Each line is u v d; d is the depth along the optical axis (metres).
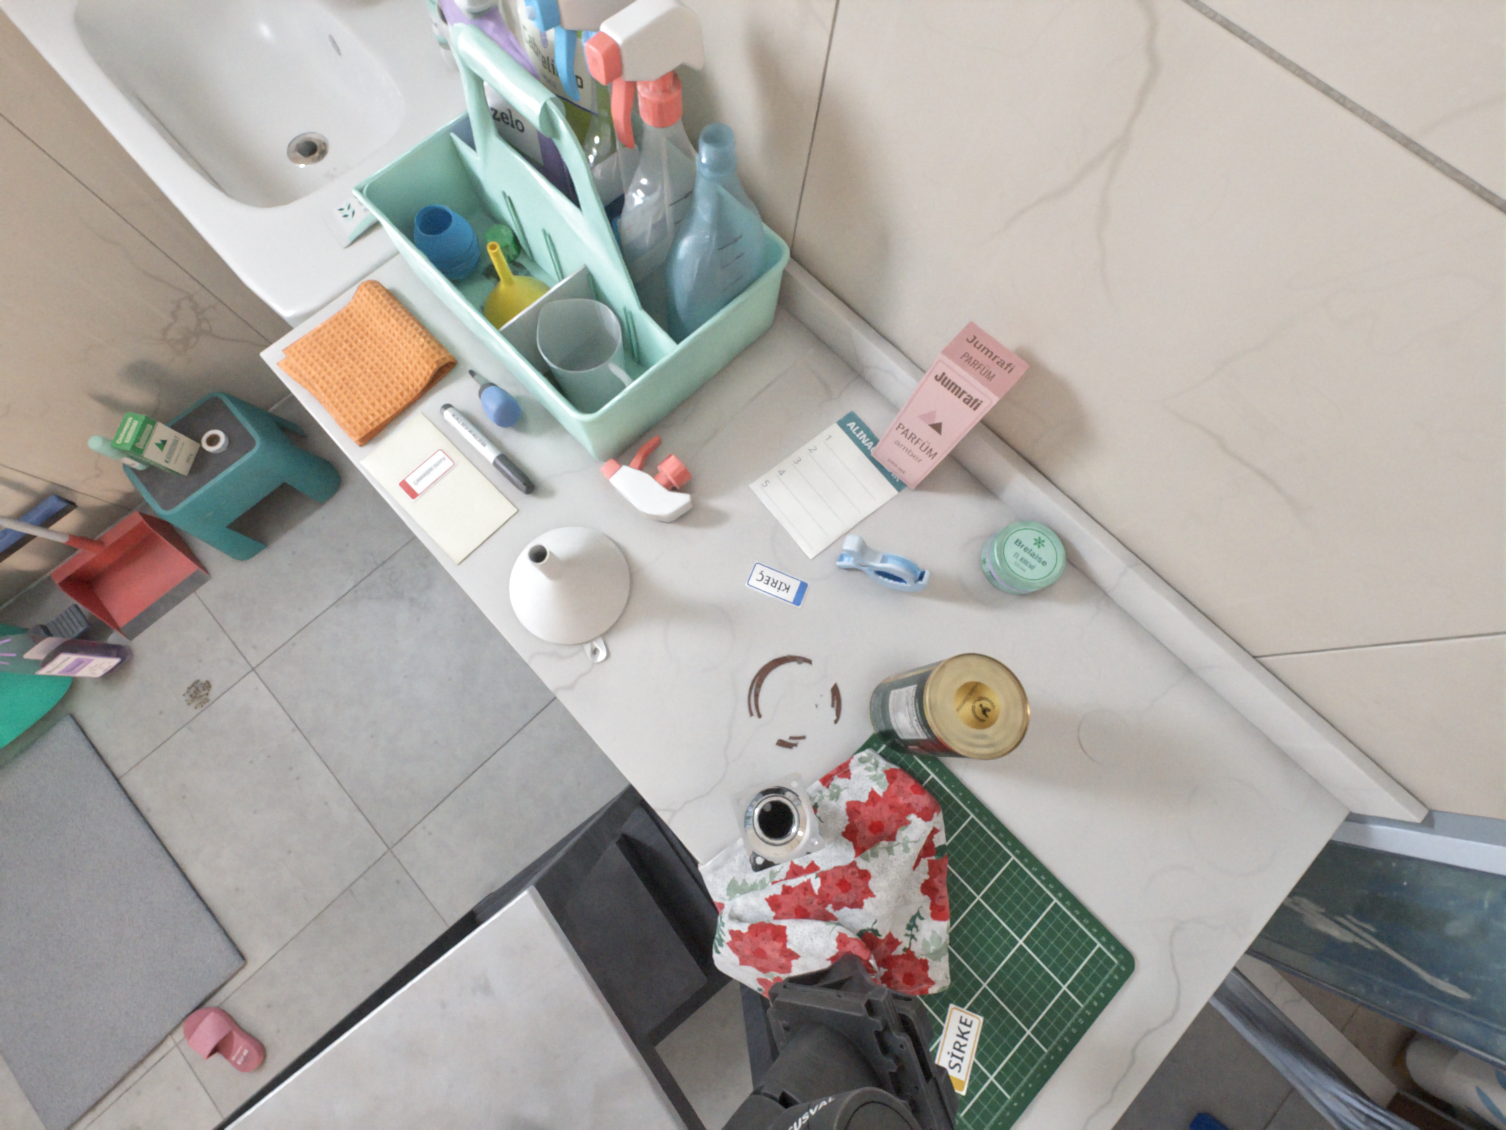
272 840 1.298
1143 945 0.478
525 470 0.575
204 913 1.252
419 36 0.704
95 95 0.683
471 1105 0.426
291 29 0.817
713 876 0.485
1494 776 0.398
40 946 1.242
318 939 1.252
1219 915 0.484
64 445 1.255
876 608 0.543
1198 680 0.528
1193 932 0.481
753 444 0.581
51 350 1.119
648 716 0.520
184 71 0.819
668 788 0.506
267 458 1.297
